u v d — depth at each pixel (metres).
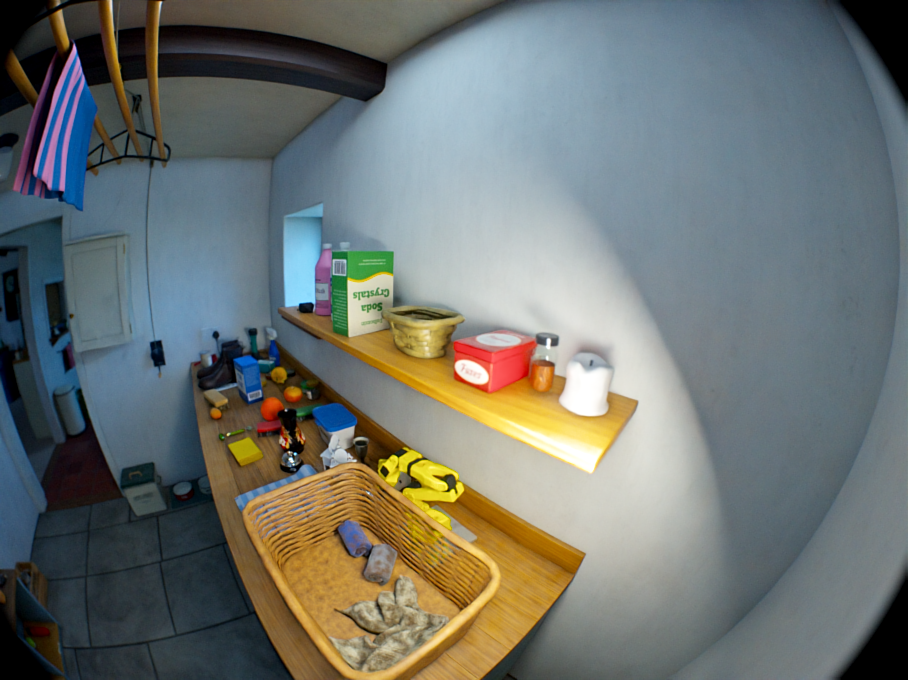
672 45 0.286
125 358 1.356
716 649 0.278
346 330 0.777
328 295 0.996
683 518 0.420
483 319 0.711
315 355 1.493
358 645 0.398
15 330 1.571
